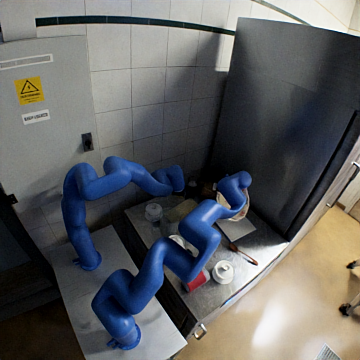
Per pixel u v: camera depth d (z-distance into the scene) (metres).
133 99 1.004
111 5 0.688
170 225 1.196
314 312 1.560
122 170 0.708
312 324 1.472
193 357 1.282
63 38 0.571
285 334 1.419
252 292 1.729
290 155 1.023
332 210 2.702
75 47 0.610
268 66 0.958
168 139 1.300
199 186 1.432
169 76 1.044
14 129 0.633
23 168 0.728
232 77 1.175
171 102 1.150
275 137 1.068
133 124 1.089
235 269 0.998
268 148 1.128
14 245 1.136
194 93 1.208
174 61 1.007
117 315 0.575
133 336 0.674
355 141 0.731
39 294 1.495
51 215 1.083
